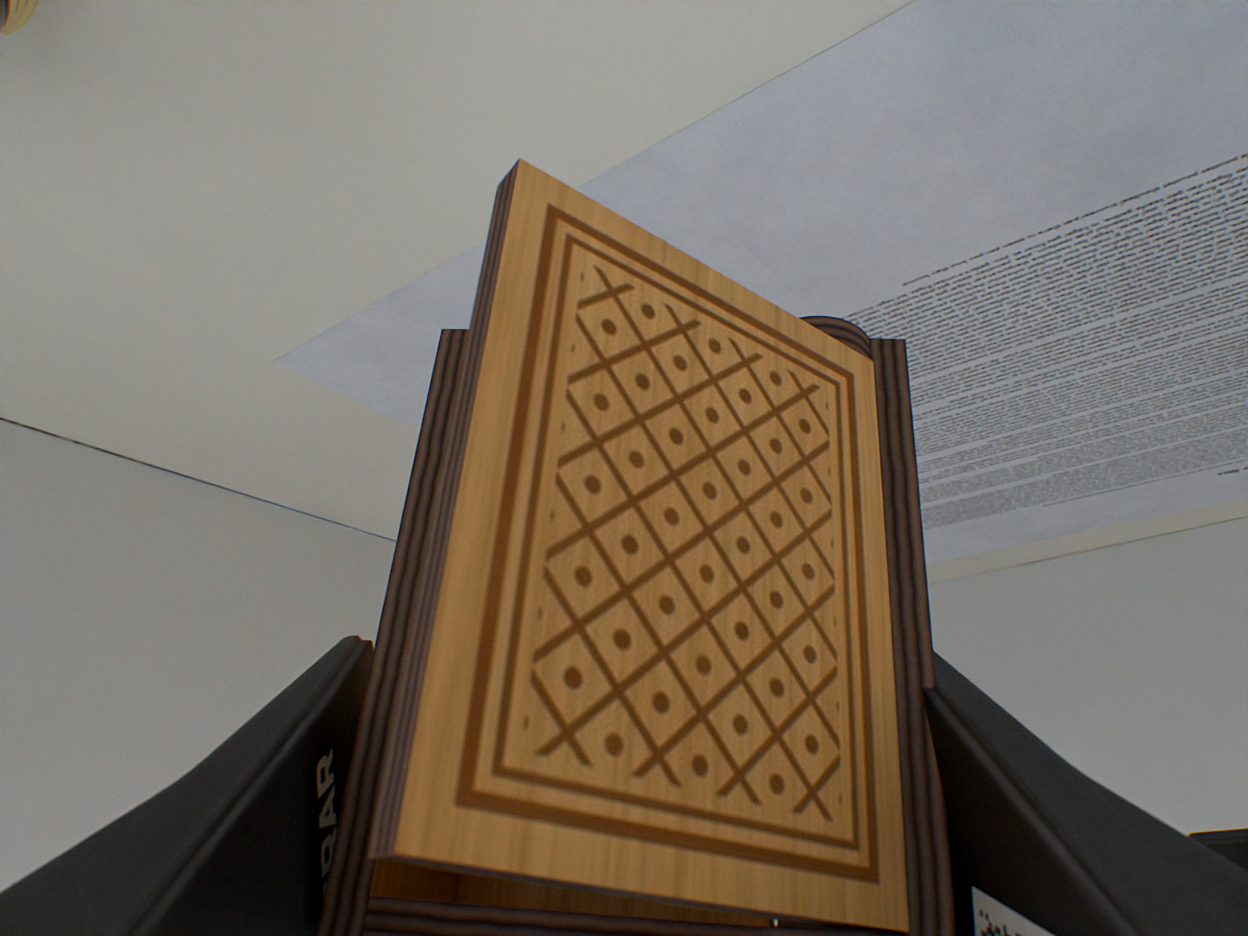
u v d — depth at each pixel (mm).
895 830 75
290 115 294
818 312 397
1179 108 289
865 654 81
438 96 288
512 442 67
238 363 437
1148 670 633
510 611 62
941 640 740
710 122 297
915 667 84
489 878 107
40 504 493
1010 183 322
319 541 618
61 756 469
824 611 80
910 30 264
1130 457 532
